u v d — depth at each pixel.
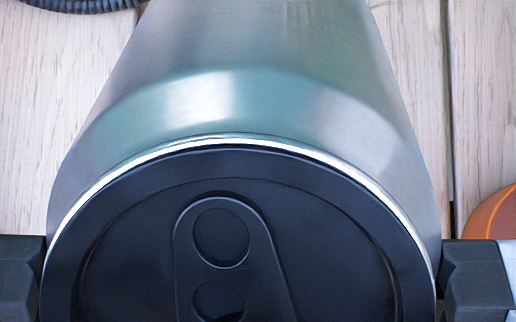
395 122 0.137
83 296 0.127
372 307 0.127
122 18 0.525
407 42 0.519
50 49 0.523
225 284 0.126
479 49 0.518
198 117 0.125
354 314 0.127
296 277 0.125
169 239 0.123
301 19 0.158
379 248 0.122
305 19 0.159
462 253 0.143
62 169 0.137
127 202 0.117
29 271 0.138
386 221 0.117
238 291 0.126
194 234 0.122
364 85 0.141
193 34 0.149
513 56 0.516
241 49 0.137
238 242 0.122
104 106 0.137
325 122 0.127
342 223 0.121
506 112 0.511
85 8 0.514
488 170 0.507
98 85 0.519
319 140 0.124
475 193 0.505
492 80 0.515
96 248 0.123
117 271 0.125
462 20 0.520
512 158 0.507
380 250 0.122
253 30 0.147
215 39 0.143
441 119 0.512
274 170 0.115
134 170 0.115
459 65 0.516
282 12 0.159
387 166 0.129
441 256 0.145
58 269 0.122
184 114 0.126
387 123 0.133
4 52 0.523
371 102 0.135
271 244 0.120
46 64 0.522
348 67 0.144
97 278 0.126
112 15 0.525
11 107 0.518
